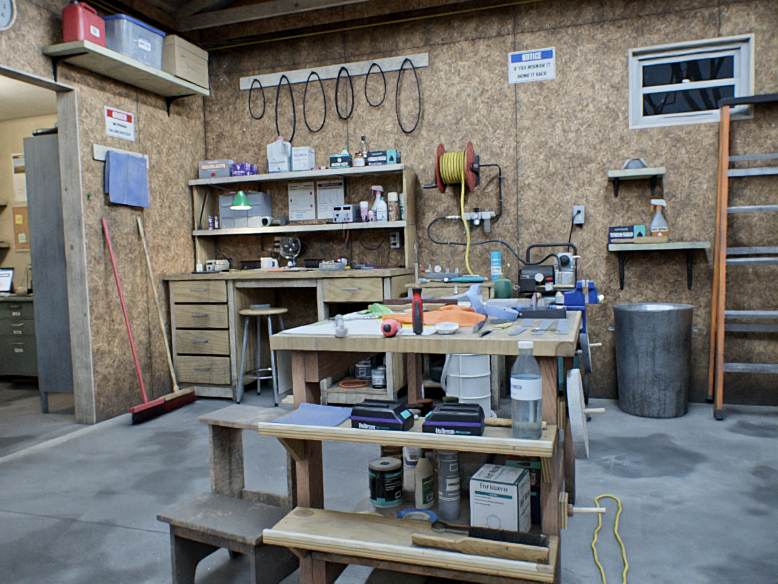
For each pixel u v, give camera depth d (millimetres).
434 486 2083
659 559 1992
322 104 4616
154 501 2593
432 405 2448
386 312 2011
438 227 4400
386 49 4432
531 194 4182
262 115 4738
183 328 4462
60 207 4013
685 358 3614
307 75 4618
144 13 4300
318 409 1593
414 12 4350
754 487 2556
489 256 4300
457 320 1732
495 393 3902
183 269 4684
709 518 2280
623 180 3994
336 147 4604
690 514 2318
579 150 4066
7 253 5698
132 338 3906
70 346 4065
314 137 4655
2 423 3944
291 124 4707
